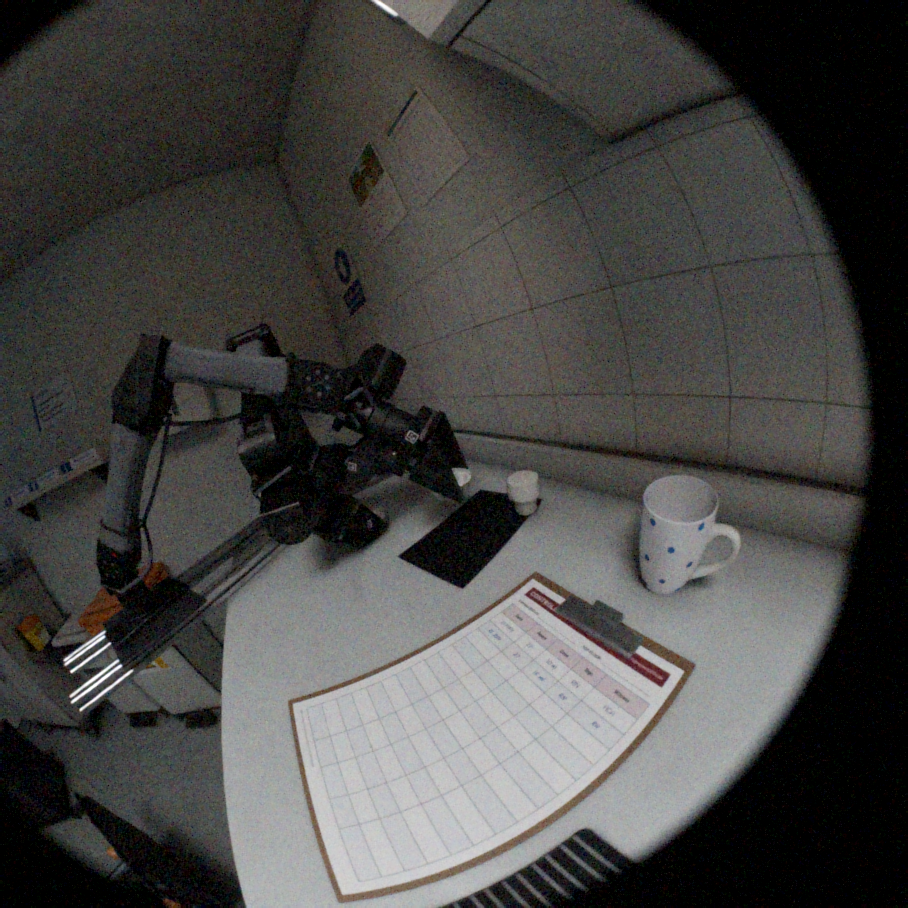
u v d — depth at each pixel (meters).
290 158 0.965
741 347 0.116
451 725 0.149
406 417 0.395
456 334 0.609
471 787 0.088
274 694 0.226
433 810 0.077
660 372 0.238
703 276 0.134
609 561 0.236
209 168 0.965
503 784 0.080
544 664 0.168
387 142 0.475
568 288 0.324
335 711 0.192
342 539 0.444
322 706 0.200
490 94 0.220
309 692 0.224
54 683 0.505
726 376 0.146
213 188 1.031
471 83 0.225
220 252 1.098
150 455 1.079
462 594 0.304
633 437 0.305
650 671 0.097
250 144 0.914
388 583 0.373
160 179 0.863
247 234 1.127
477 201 0.390
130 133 0.497
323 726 0.177
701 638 0.083
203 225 1.050
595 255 0.259
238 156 0.968
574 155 0.198
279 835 0.062
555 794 0.053
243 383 0.357
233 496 1.214
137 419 0.304
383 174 0.553
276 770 0.131
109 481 0.311
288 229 1.186
